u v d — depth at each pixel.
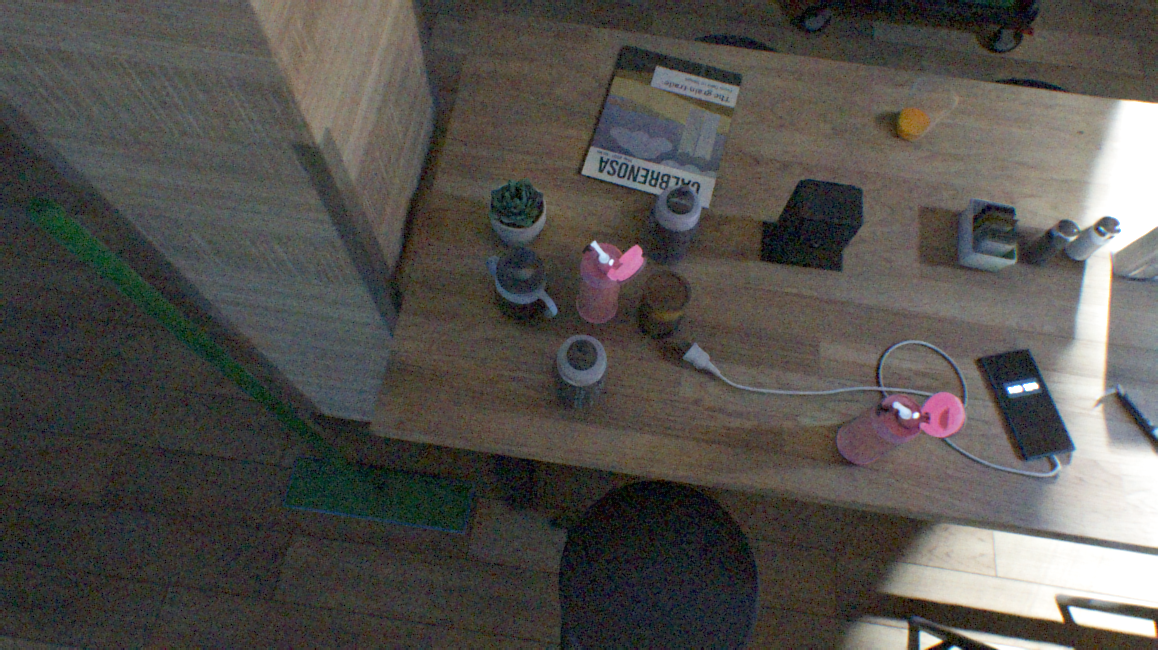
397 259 1.121
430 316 1.076
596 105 1.236
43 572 1.800
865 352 1.084
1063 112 1.271
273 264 1.057
